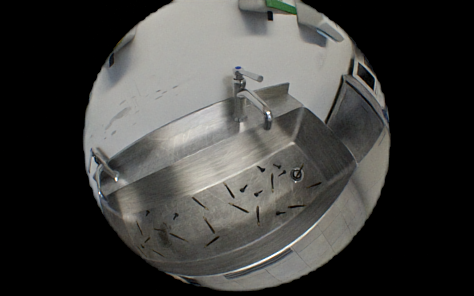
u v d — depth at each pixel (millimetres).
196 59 259
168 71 243
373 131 514
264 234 338
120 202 277
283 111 423
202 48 243
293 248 666
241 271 553
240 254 245
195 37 211
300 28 276
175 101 313
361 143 693
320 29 205
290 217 367
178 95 306
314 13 133
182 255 269
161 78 245
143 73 205
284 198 417
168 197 397
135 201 320
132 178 281
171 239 312
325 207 234
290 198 414
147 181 304
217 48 261
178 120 346
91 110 123
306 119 459
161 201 392
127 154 303
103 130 202
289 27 267
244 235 341
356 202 759
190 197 434
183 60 244
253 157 487
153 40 158
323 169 441
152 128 324
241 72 267
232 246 314
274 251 176
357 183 855
